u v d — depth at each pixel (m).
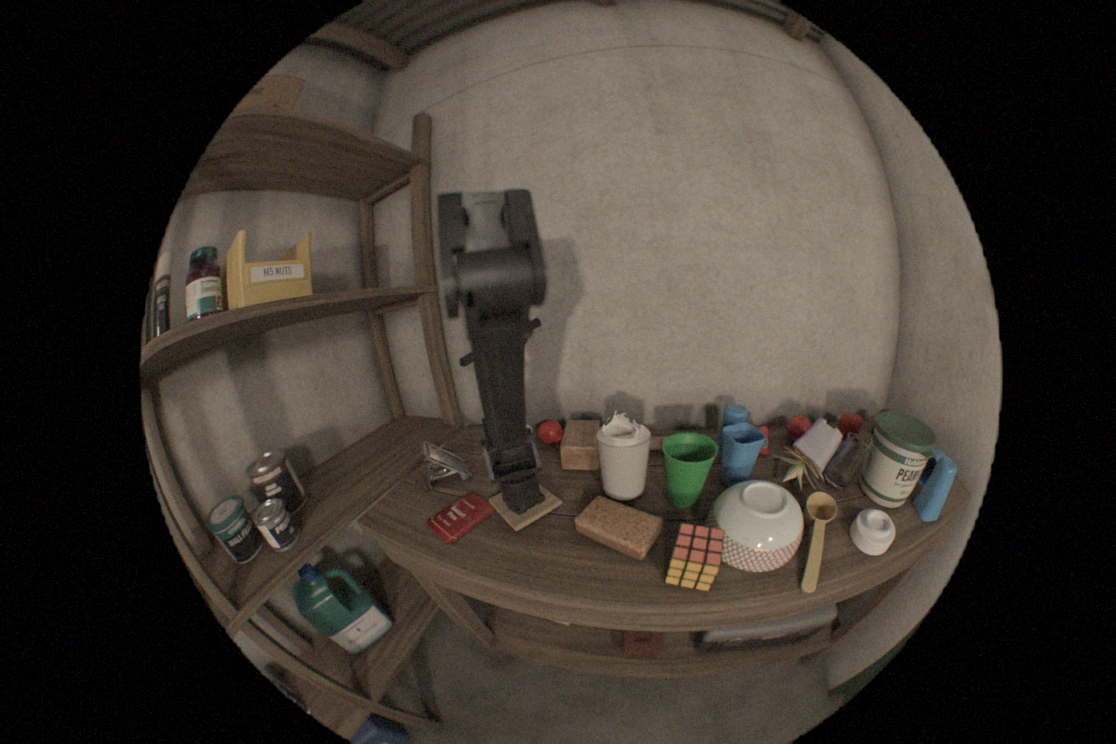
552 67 0.394
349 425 0.633
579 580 0.271
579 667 0.466
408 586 0.560
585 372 0.634
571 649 0.526
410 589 0.551
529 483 0.379
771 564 0.217
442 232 0.180
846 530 0.217
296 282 0.286
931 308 0.234
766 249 0.447
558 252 0.562
